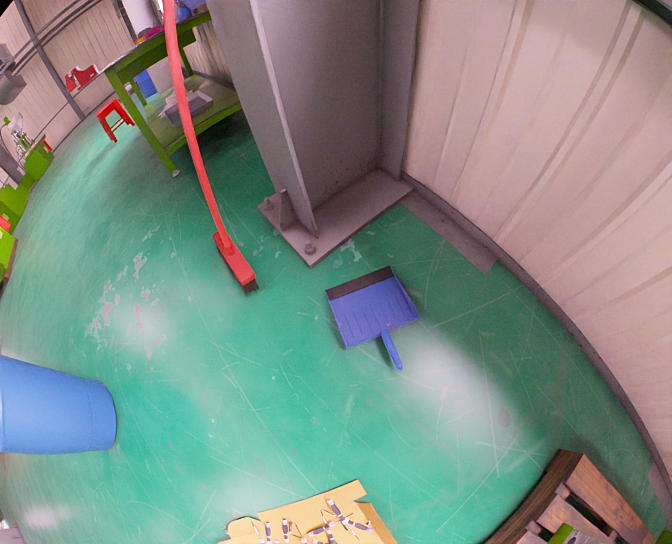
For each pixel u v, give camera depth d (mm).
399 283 830
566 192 491
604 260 489
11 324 794
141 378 719
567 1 138
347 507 560
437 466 611
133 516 455
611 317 546
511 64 361
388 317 799
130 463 567
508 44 320
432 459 622
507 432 633
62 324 807
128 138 1587
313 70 491
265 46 288
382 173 1023
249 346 776
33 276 993
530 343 743
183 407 686
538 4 191
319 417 687
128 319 819
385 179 1007
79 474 470
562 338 739
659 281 329
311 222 804
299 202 755
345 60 517
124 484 518
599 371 666
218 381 728
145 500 506
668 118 138
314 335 787
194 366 747
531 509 448
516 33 283
